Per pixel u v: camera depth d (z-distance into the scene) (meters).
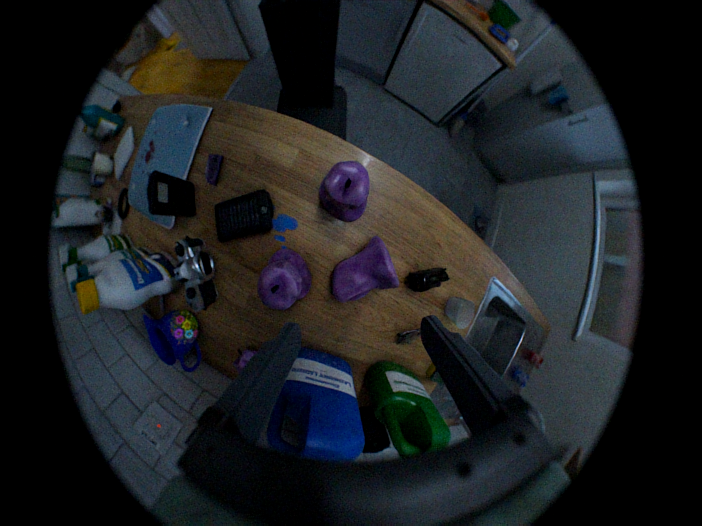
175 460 0.095
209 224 0.304
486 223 1.367
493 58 0.366
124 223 0.252
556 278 0.591
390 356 0.392
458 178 1.279
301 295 0.318
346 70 1.046
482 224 1.354
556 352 0.449
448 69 0.625
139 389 0.138
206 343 0.338
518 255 0.972
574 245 0.473
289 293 0.233
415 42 0.559
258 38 0.711
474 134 1.235
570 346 0.366
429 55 0.603
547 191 0.729
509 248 1.082
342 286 0.289
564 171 0.525
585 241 0.383
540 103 0.431
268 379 0.079
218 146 0.281
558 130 0.375
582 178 0.375
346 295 0.292
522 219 0.985
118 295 0.121
